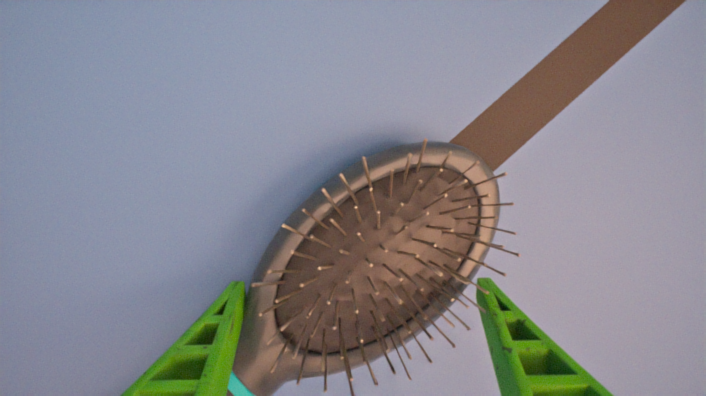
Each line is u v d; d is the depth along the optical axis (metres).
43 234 0.203
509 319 0.170
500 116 0.220
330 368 0.190
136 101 0.203
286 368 0.185
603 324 0.232
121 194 0.205
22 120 0.199
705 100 0.230
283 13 0.207
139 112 0.204
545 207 0.225
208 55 0.205
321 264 0.184
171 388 0.146
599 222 0.228
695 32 0.228
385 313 0.187
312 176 0.213
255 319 0.185
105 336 0.208
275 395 0.217
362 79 0.213
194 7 0.203
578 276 0.229
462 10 0.215
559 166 0.225
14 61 0.197
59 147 0.201
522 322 0.169
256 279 0.187
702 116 0.231
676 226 0.233
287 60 0.209
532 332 0.164
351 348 0.192
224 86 0.207
